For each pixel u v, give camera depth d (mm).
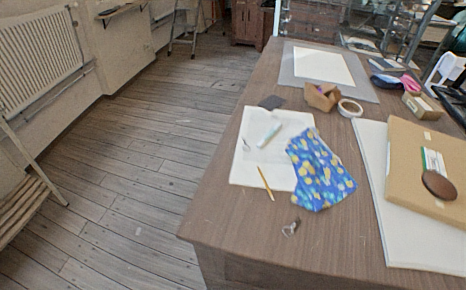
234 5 3154
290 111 797
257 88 909
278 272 497
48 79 1687
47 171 1759
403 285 373
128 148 1963
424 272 387
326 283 488
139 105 2436
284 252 449
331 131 721
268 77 977
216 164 628
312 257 437
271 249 456
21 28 1356
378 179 564
